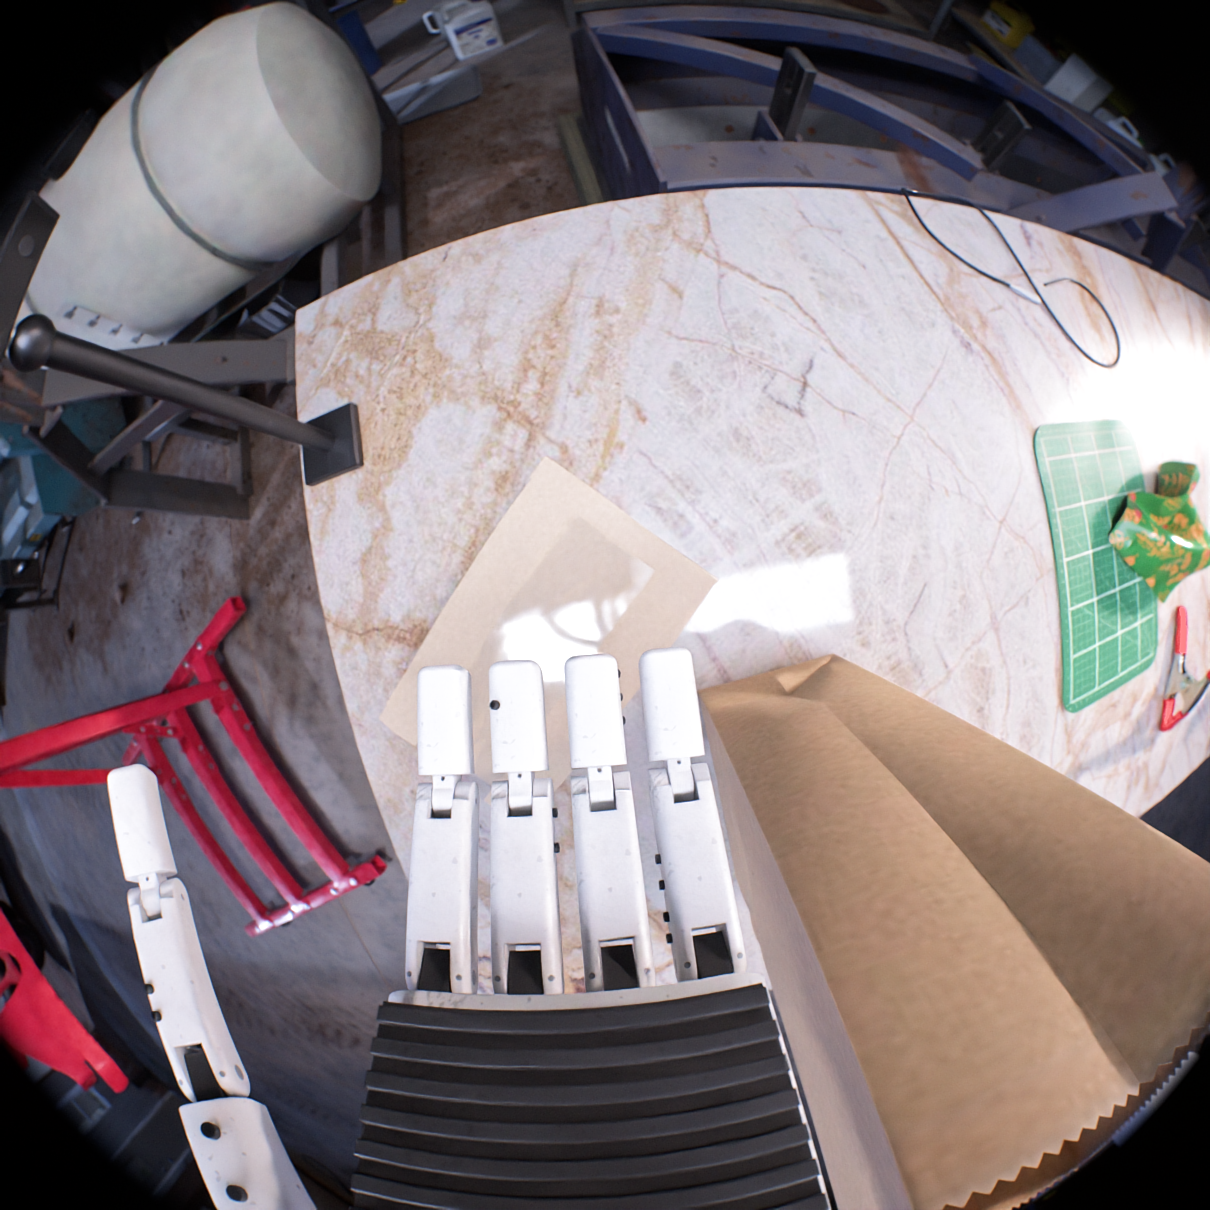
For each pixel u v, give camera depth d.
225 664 1.170
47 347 0.082
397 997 0.068
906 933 0.085
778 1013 1.162
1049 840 0.087
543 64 0.901
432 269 0.336
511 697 0.116
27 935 1.805
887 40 0.330
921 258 0.301
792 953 0.145
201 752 1.091
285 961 1.298
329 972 1.278
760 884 0.203
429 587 0.362
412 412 0.350
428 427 0.350
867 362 0.320
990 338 0.304
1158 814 0.989
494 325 0.338
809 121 0.681
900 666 0.342
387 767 0.381
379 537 0.361
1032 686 0.333
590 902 0.090
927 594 0.335
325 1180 1.862
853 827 0.134
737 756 0.219
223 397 0.213
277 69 0.236
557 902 0.095
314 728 1.161
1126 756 0.327
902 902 0.096
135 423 0.493
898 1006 0.066
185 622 1.172
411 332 0.343
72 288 0.313
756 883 0.219
